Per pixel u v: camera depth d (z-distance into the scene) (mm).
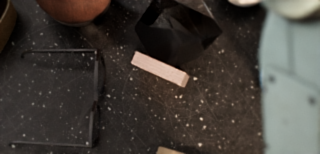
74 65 739
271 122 235
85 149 694
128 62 732
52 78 736
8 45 762
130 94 715
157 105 705
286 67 210
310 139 208
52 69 741
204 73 714
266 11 737
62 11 684
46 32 763
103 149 692
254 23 732
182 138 685
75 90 726
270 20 210
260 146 670
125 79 724
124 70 728
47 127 711
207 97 702
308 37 189
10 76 744
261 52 226
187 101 703
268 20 212
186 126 691
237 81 705
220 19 740
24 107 725
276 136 234
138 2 764
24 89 734
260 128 678
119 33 749
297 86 205
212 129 685
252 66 710
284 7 185
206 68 716
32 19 773
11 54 756
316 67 190
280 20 202
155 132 692
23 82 738
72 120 711
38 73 741
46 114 718
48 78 736
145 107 706
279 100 222
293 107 213
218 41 729
